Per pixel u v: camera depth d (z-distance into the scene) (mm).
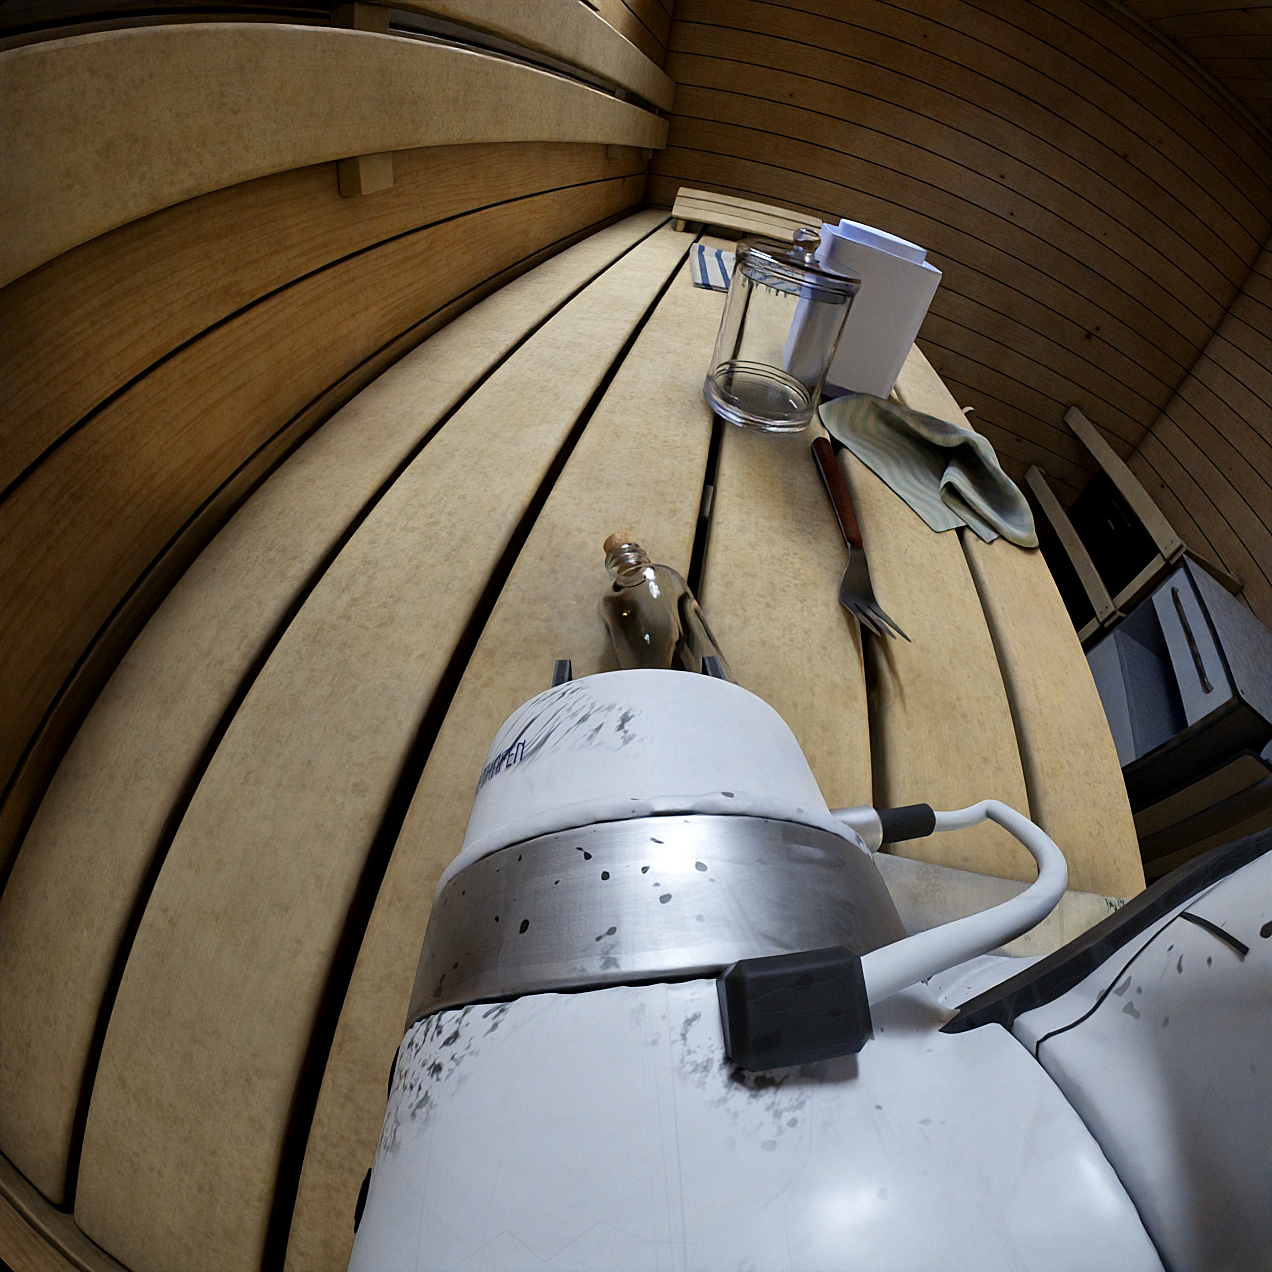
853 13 588
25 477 109
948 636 259
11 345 80
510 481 283
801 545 284
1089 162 678
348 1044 114
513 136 339
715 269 667
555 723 94
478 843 61
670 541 270
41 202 52
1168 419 1114
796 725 212
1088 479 1455
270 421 265
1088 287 958
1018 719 238
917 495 341
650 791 75
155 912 118
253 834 148
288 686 186
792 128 886
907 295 329
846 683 229
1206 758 629
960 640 259
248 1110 88
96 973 95
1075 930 147
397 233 313
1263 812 506
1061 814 198
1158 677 890
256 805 154
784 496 311
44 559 127
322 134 158
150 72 56
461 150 333
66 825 122
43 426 110
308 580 227
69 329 105
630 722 90
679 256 718
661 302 529
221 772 158
